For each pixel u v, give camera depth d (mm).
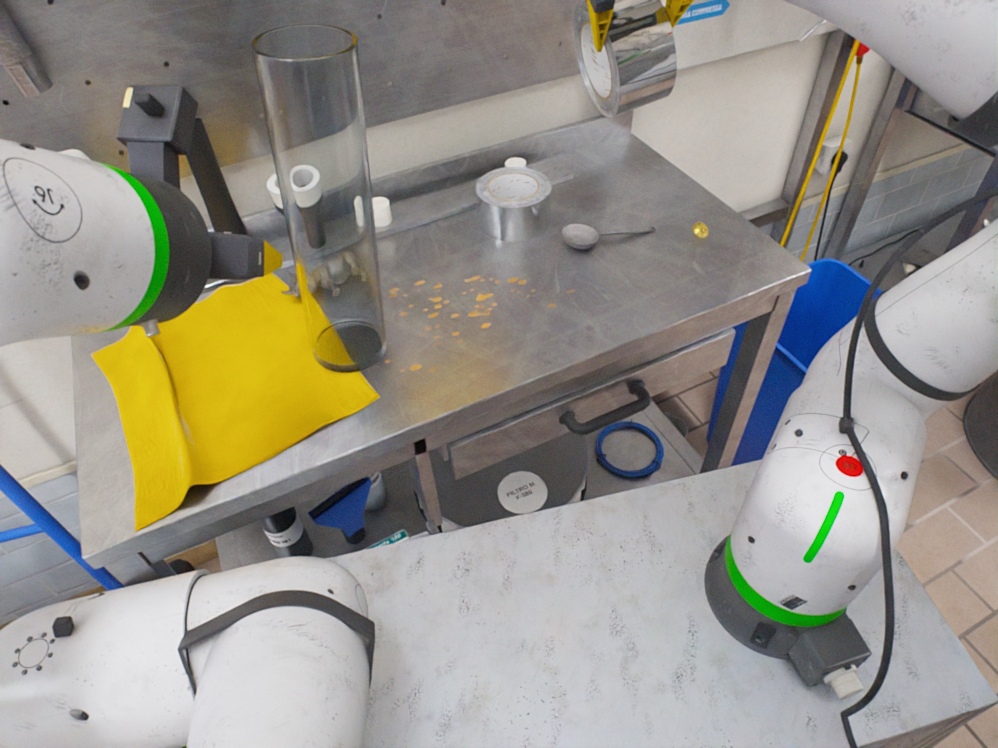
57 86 826
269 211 1062
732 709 676
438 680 709
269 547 1363
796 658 681
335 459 788
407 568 800
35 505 1012
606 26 630
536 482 1336
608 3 597
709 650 718
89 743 484
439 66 1036
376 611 765
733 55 1280
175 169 459
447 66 1042
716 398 1689
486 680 707
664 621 743
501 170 1090
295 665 436
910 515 1645
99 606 523
